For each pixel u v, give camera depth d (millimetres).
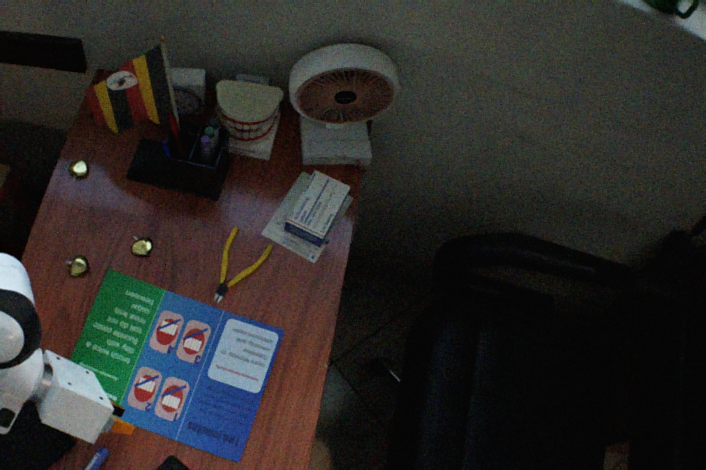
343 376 1857
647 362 1227
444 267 1366
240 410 1050
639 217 1405
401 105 1237
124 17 1120
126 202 1159
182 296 1110
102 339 1064
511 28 976
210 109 1246
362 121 1192
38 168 1761
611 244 1553
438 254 1373
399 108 1247
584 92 1072
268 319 1113
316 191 1161
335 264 1161
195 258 1137
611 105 1082
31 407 998
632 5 853
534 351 1366
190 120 1232
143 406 1038
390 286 1966
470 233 1663
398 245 1810
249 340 1093
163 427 1030
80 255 1108
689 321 1126
